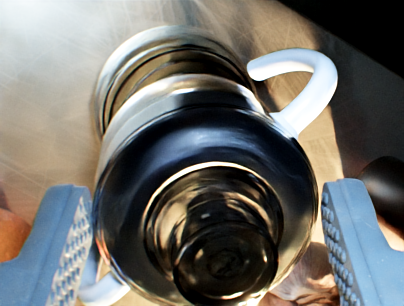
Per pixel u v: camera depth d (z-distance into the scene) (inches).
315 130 13.03
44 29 9.90
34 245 5.03
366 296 4.80
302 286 12.37
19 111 10.12
